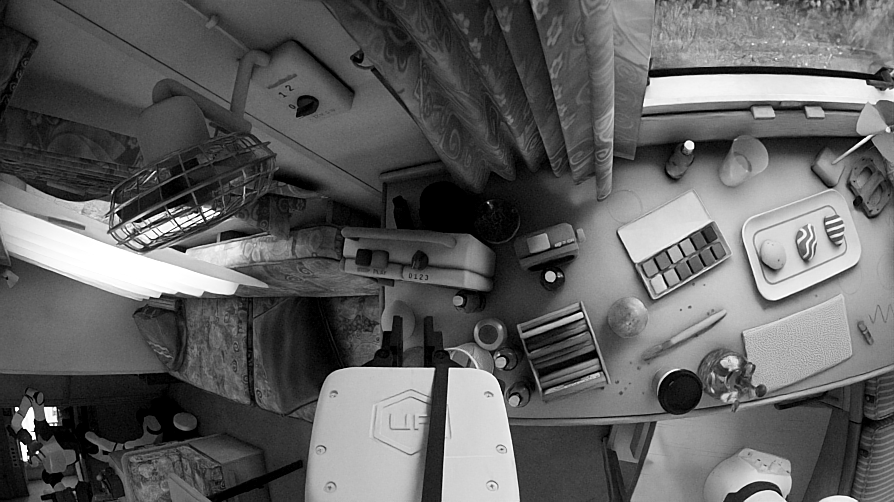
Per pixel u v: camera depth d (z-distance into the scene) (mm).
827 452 638
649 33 231
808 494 668
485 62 260
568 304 547
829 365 359
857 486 450
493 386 174
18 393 863
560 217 578
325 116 407
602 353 513
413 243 490
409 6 185
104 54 221
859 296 358
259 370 1175
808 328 386
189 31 247
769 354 407
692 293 482
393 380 169
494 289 592
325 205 864
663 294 484
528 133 432
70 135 238
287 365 974
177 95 199
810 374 372
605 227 549
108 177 347
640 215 533
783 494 374
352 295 998
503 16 197
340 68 364
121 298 1301
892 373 464
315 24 288
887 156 251
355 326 1050
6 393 767
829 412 432
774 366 399
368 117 479
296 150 552
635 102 348
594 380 448
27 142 180
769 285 432
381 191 789
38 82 195
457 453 131
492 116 412
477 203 633
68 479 1263
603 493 1097
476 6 212
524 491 1199
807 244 397
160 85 182
